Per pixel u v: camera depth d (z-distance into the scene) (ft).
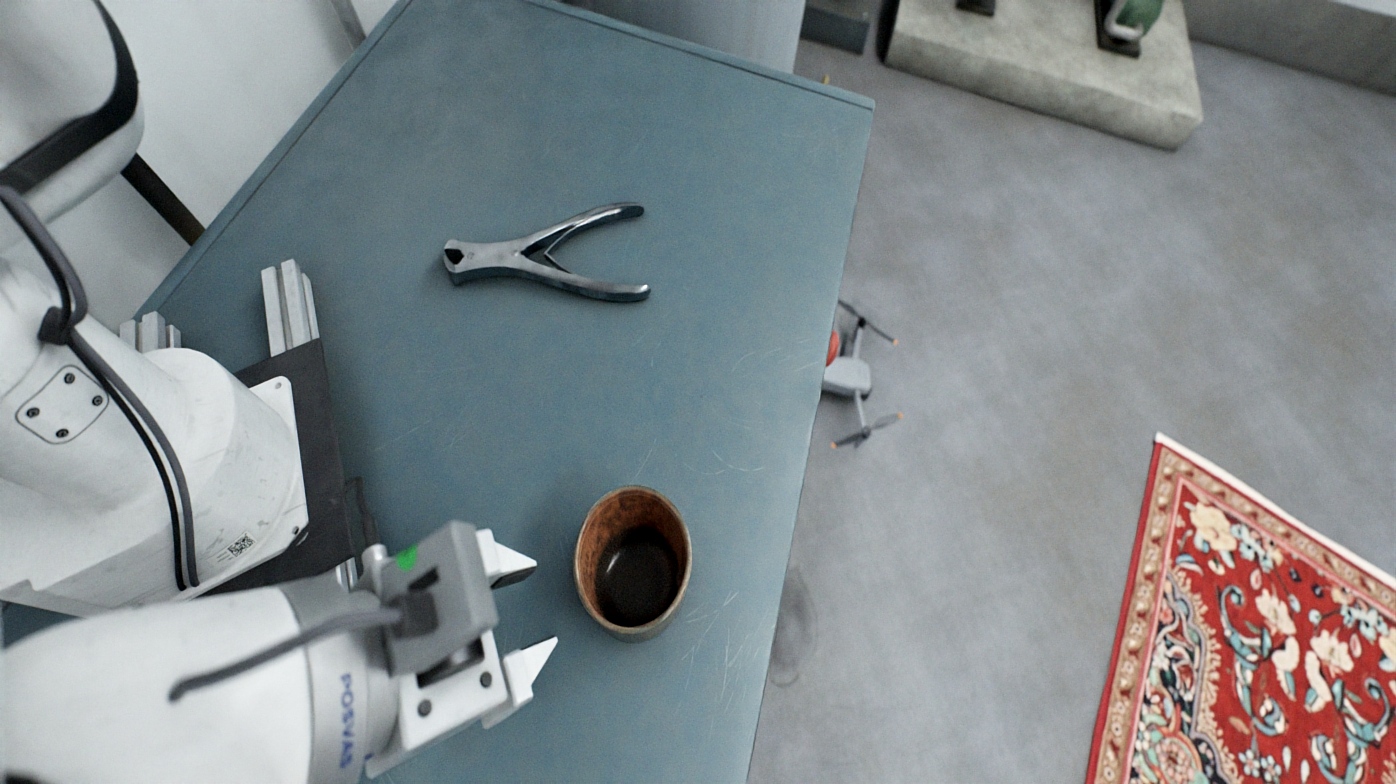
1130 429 5.472
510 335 1.748
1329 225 6.759
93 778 0.490
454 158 2.048
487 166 2.039
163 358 1.253
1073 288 6.171
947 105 7.349
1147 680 4.498
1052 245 6.419
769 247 1.943
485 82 2.226
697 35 3.384
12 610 1.361
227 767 0.554
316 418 1.475
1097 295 6.146
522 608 1.417
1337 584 4.896
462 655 0.809
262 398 1.474
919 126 7.154
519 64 2.281
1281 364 5.877
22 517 1.097
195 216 2.013
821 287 1.881
